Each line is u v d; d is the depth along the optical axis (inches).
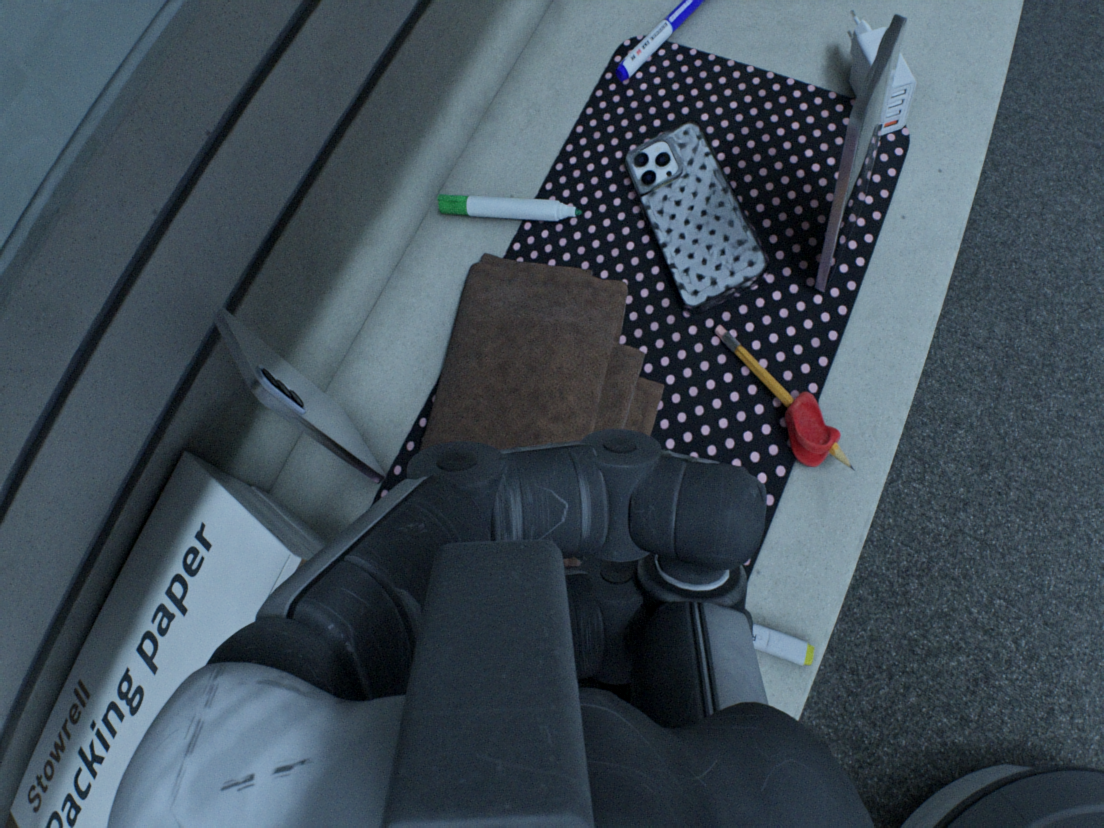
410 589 4.21
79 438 14.62
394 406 21.05
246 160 16.32
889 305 17.88
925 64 20.25
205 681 2.81
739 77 21.85
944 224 18.23
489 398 18.82
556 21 25.26
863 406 17.14
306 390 18.38
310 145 17.97
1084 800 28.88
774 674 15.53
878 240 18.62
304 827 2.30
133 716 14.81
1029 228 51.36
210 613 15.21
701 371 18.60
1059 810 28.91
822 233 19.07
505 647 2.03
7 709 14.62
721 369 18.46
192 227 15.60
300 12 16.57
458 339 20.07
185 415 17.27
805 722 44.02
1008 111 55.48
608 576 6.30
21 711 15.14
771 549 16.55
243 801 2.47
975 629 42.91
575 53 24.36
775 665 15.60
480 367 19.25
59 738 15.17
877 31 18.84
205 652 14.89
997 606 42.98
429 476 5.27
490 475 5.35
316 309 20.35
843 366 17.65
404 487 5.16
